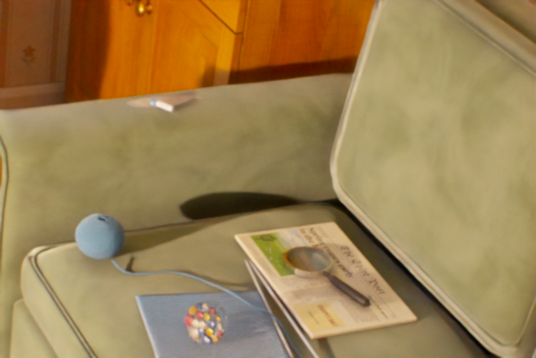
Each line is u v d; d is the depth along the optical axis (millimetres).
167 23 2949
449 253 2213
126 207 2414
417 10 2289
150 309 2173
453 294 2229
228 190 2506
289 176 2557
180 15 2905
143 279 2245
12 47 3440
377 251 2449
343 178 2469
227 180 2491
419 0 2302
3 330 2431
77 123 2328
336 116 2532
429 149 2254
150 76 3062
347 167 2445
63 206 2351
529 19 2307
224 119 2431
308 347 2157
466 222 2174
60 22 3468
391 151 2329
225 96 2479
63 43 3503
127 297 2200
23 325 2365
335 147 2535
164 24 2967
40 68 3509
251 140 2457
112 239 2243
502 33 2161
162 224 2474
